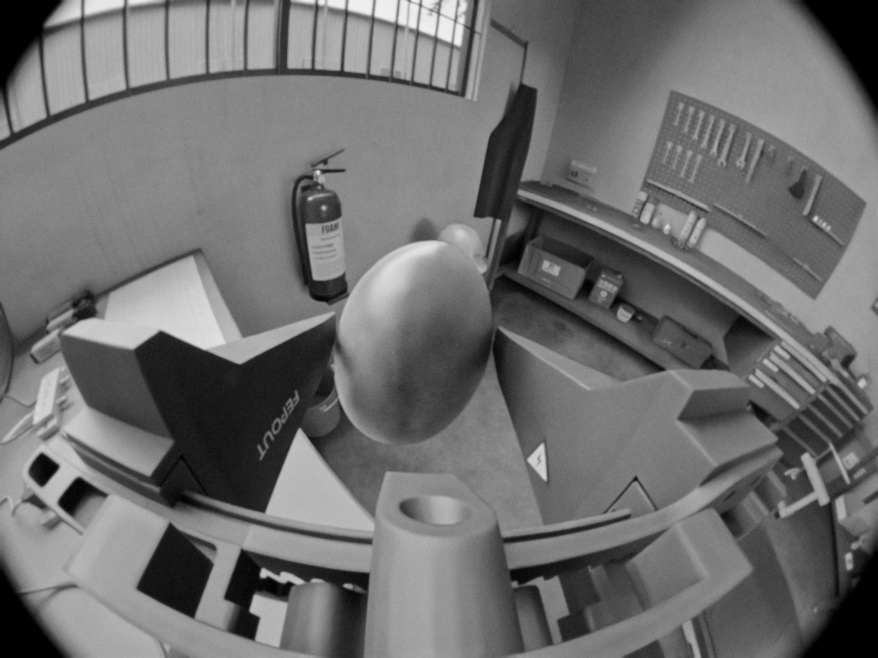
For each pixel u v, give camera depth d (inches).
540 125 64.28
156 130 14.98
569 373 2.59
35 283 10.24
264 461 2.35
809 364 25.51
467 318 3.28
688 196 51.43
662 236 54.77
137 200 17.00
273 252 33.43
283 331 2.90
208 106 17.59
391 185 42.33
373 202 41.69
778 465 38.82
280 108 23.39
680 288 64.50
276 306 38.06
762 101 25.42
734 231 46.22
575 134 66.41
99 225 14.65
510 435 48.73
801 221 30.24
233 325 16.07
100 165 12.16
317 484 9.86
